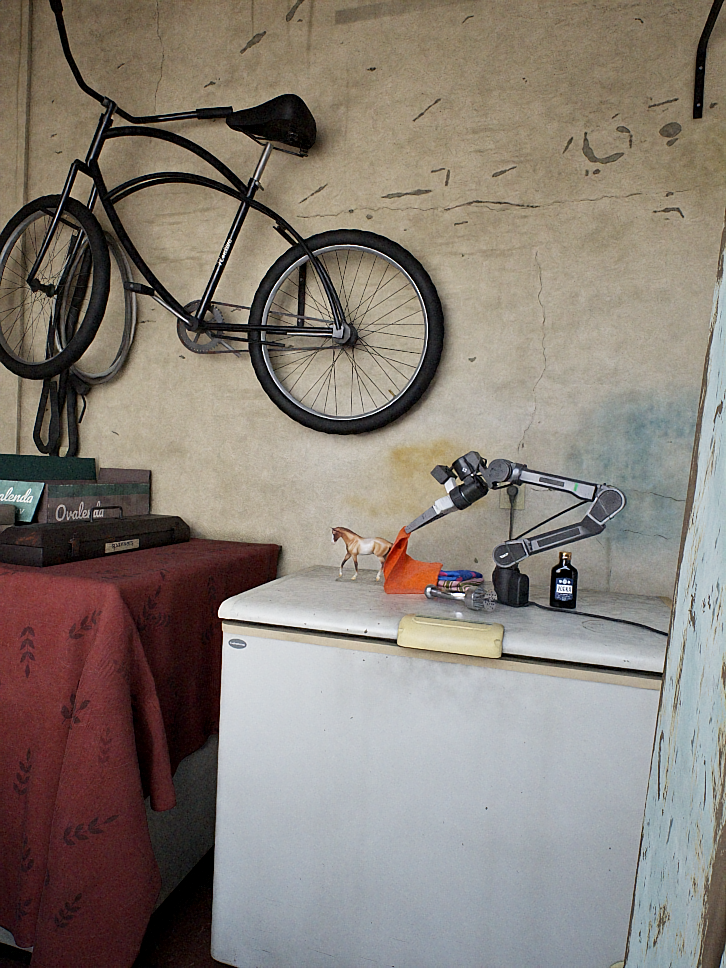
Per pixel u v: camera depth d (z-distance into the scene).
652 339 1.823
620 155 1.840
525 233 1.922
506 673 1.221
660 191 1.811
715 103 1.766
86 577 1.338
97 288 1.991
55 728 1.253
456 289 1.986
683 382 1.801
